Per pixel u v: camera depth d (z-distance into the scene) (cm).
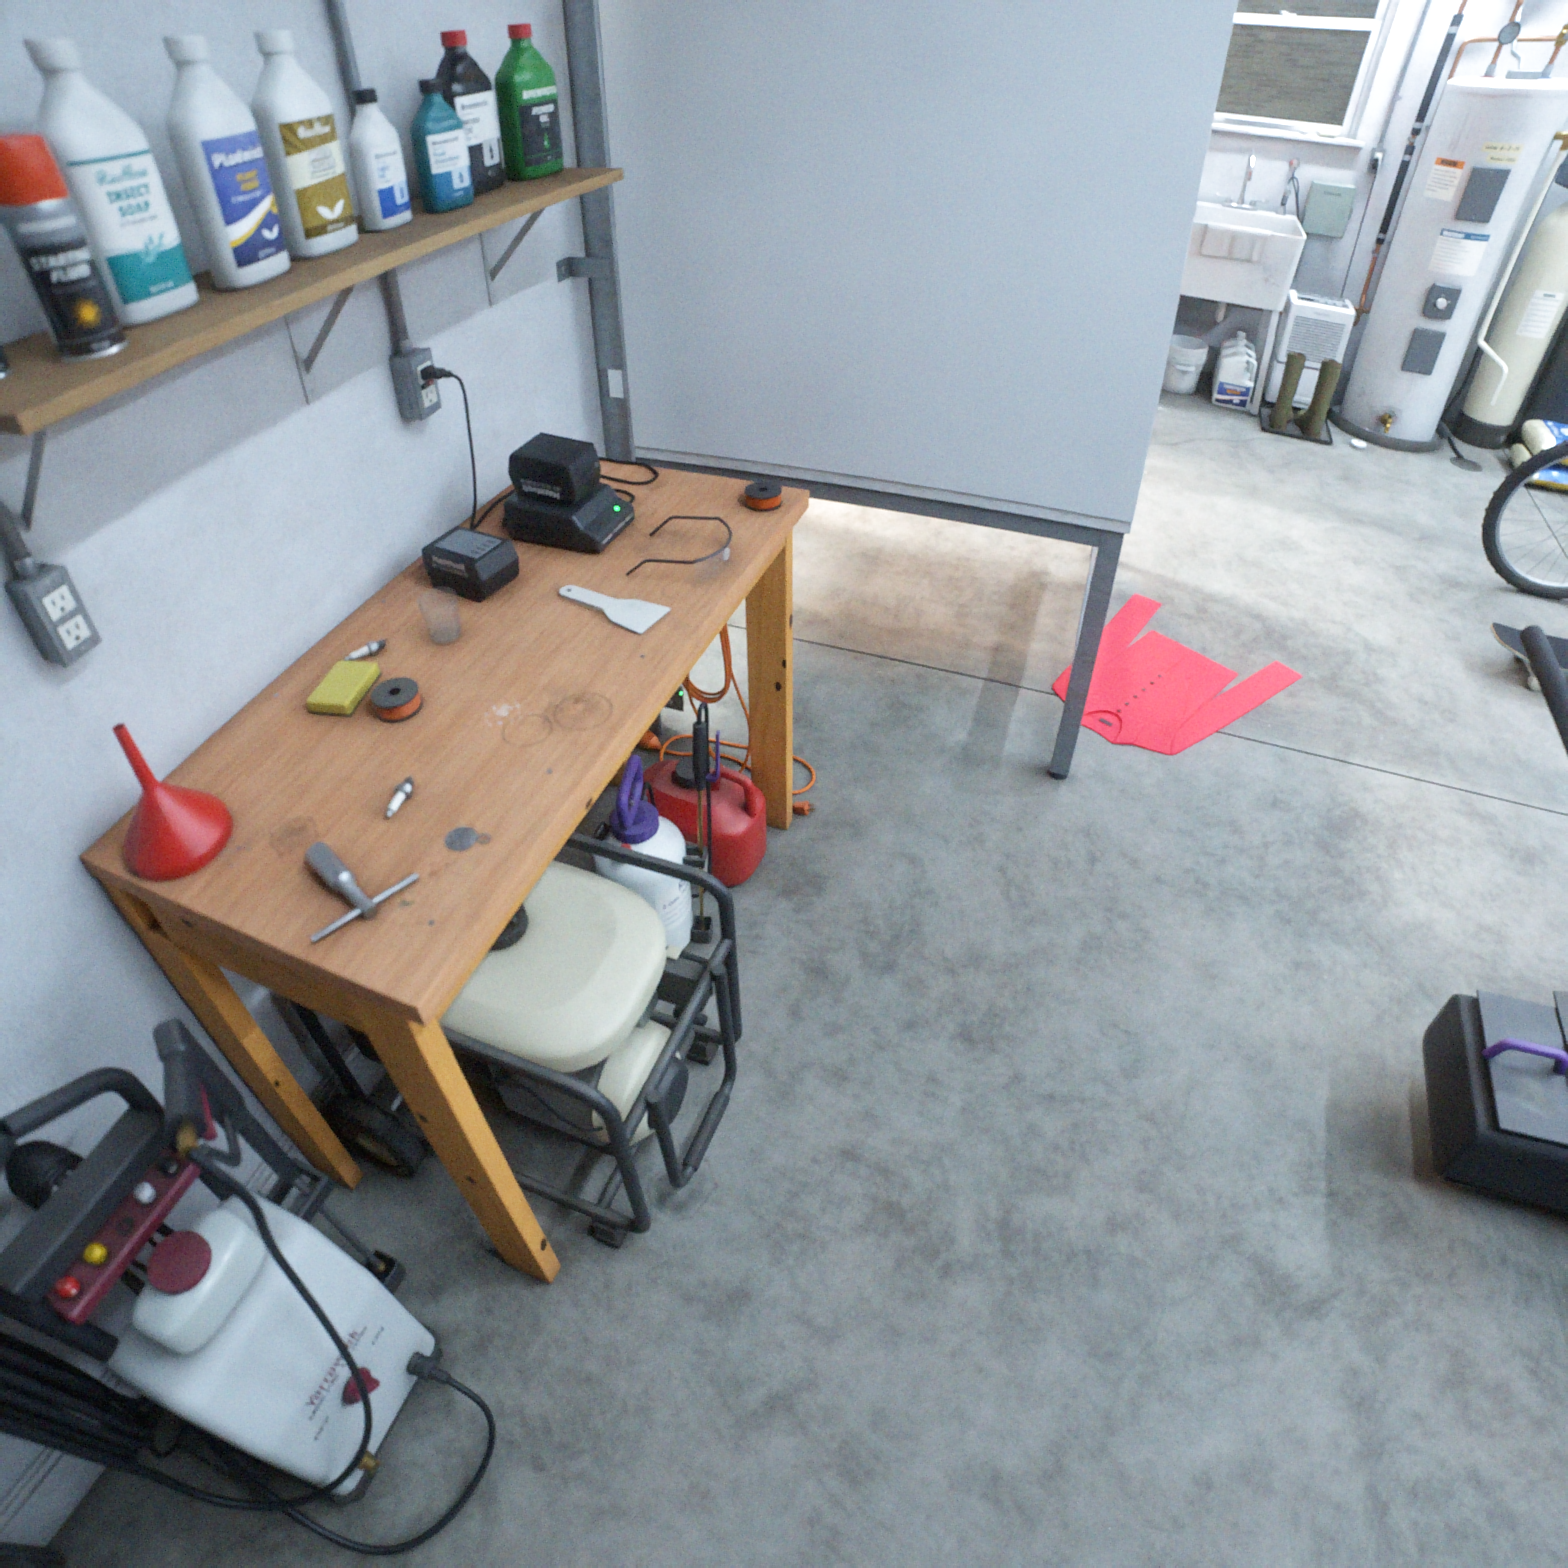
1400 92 376.1
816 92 160.4
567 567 157.4
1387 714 266.6
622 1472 130.0
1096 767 249.5
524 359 175.3
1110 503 193.7
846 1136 174.1
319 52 111.6
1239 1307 146.9
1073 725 233.9
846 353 191.9
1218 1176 165.2
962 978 200.7
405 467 152.3
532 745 124.1
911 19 147.9
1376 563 334.0
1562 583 313.9
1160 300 164.9
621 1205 163.5
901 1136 173.9
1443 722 263.9
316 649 141.0
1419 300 380.3
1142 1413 135.2
